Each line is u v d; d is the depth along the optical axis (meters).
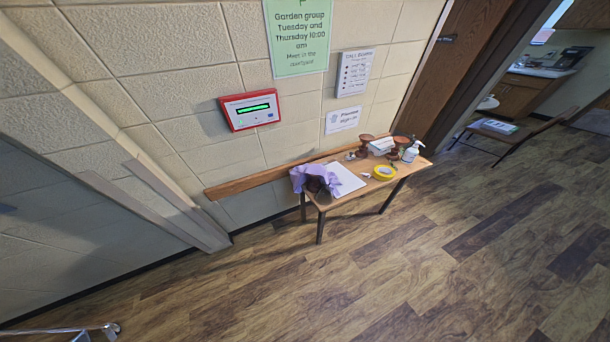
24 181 0.681
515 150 2.371
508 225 1.646
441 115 2.073
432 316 1.179
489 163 2.313
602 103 2.585
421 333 1.119
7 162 0.620
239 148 1.006
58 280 1.131
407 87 1.246
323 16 0.713
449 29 1.657
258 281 1.383
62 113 0.523
